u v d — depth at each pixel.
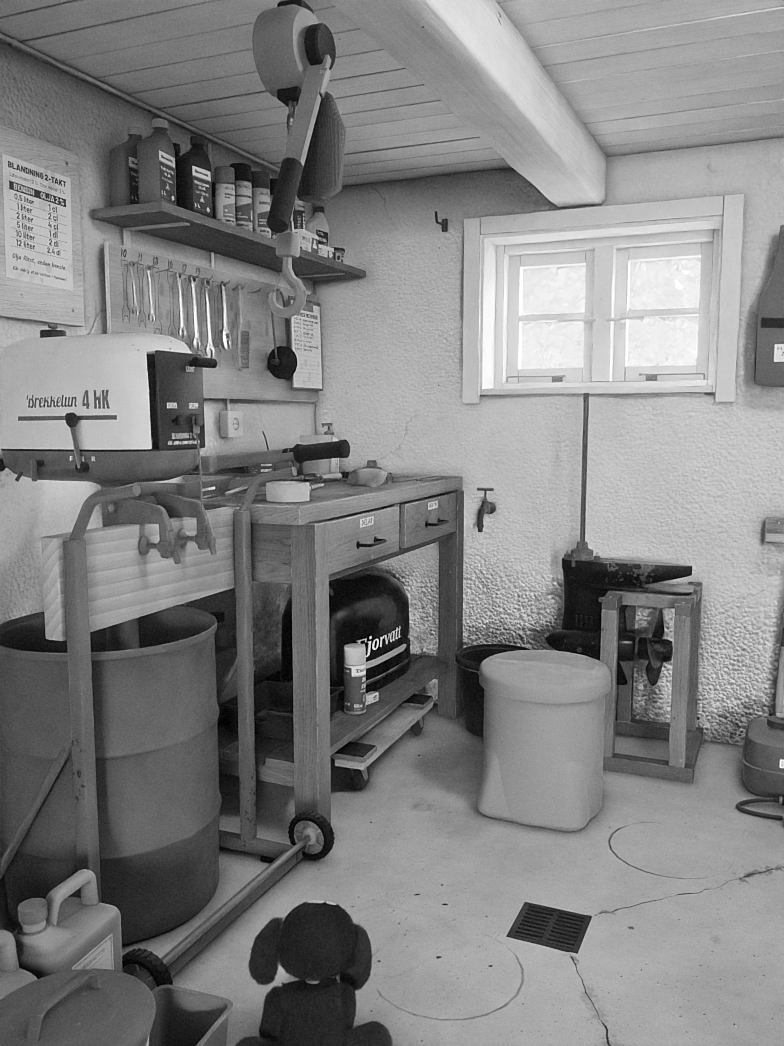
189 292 2.654
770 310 2.664
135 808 1.820
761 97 2.404
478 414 3.219
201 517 1.916
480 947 1.850
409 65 1.794
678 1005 1.669
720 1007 1.663
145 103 2.448
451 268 3.197
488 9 1.801
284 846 2.194
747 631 2.938
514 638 3.258
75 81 2.254
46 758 1.779
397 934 1.897
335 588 2.872
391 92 2.362
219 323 2.800
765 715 2.949
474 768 2.790
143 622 2.214
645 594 2.761
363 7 1.539
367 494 2.520
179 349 1.837
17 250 2.077
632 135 2.727
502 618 3.270
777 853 2.249
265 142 2.798
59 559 1.626
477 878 2.127
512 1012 1.650
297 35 1.230
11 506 2.133
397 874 2.145
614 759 2.755
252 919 1.954
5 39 2.004
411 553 3.383
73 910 1.575
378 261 3.303
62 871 1.810
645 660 3.084
